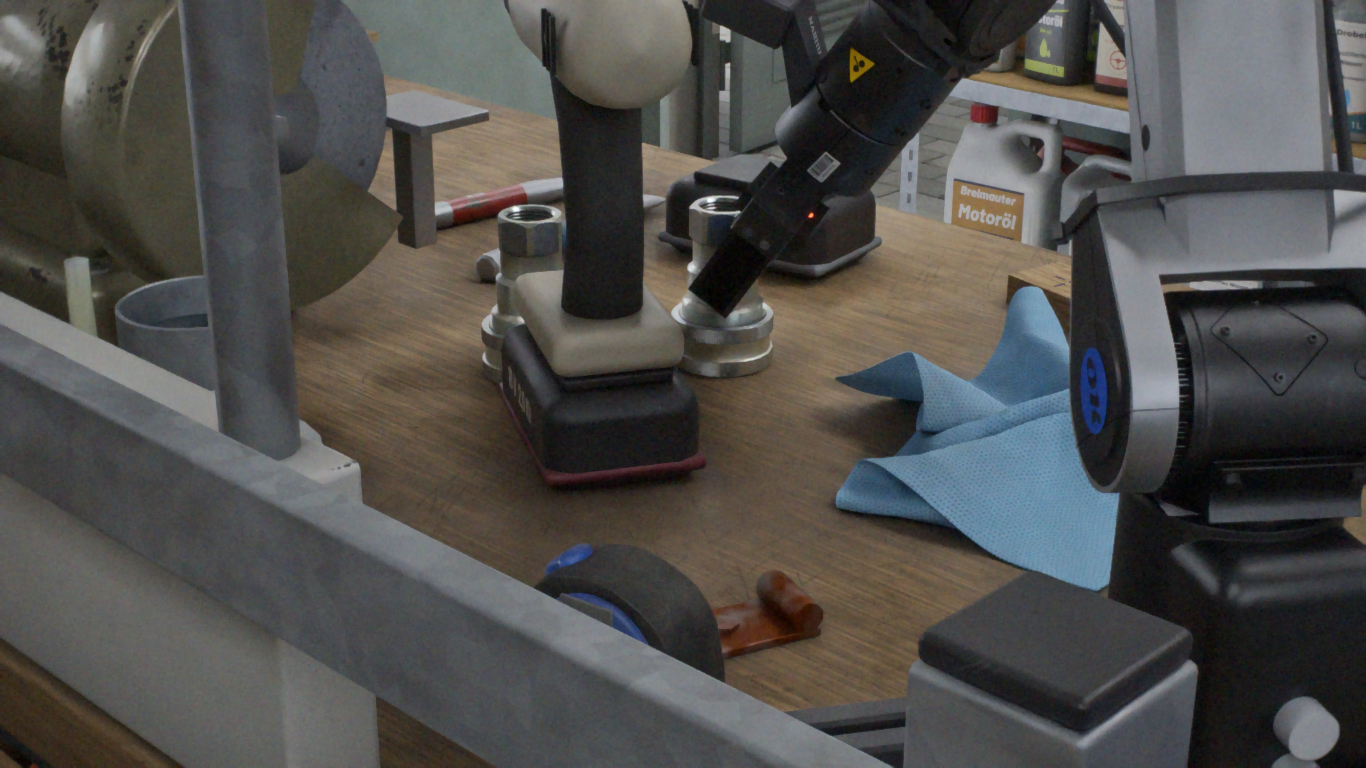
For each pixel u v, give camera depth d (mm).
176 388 666
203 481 492
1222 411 562
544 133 1469
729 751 375
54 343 705
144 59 885
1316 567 565
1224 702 569
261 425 605
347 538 453
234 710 642
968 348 1059
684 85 4559
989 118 3436
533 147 1433
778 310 1114
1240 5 579
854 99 917
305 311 1112
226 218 579
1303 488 577
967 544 844
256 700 629
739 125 4673
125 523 529
